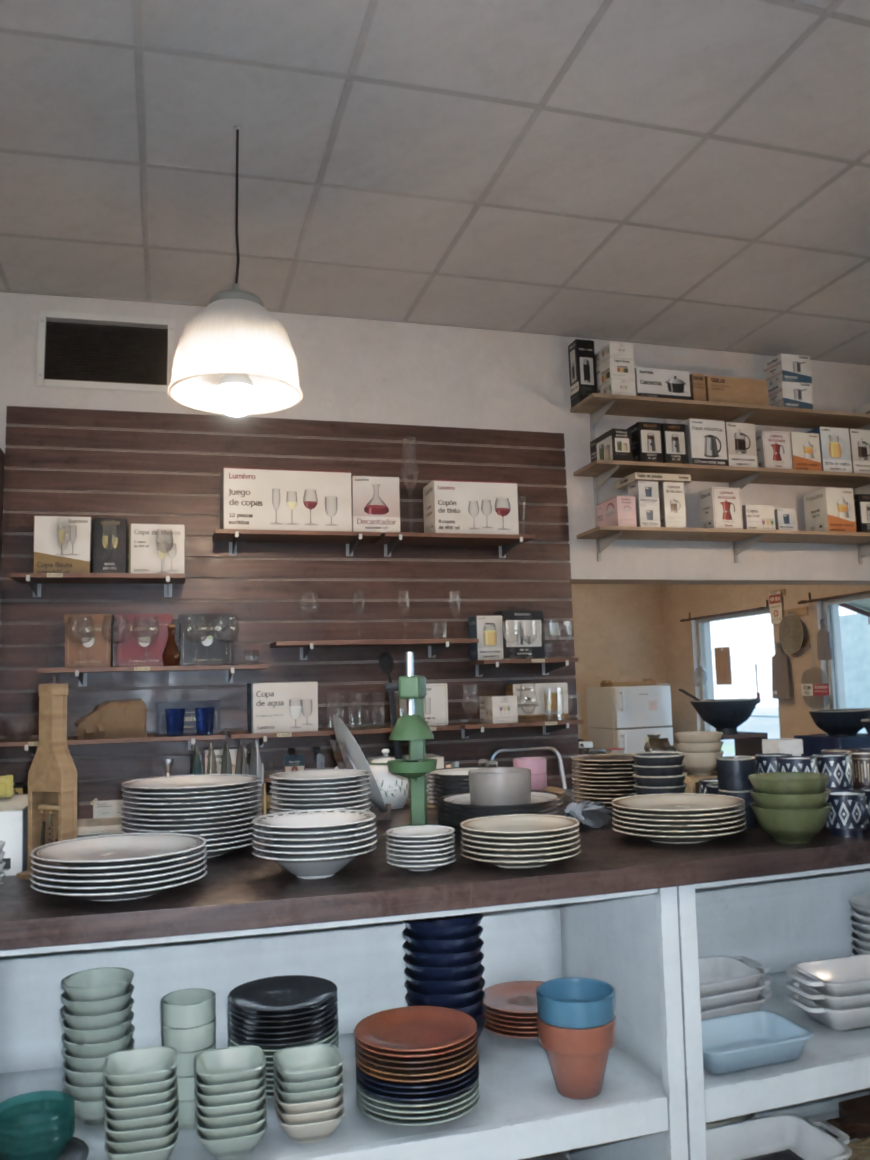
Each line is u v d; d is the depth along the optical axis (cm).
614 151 307.1
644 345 484.9
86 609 389.3
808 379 480.3
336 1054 148.5
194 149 298.1
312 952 189.1
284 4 234.6
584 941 192.8
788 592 712.2
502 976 199.6
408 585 430.6
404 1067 144.9
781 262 393.1
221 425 415.1
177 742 393.2
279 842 149.2
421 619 431.8
